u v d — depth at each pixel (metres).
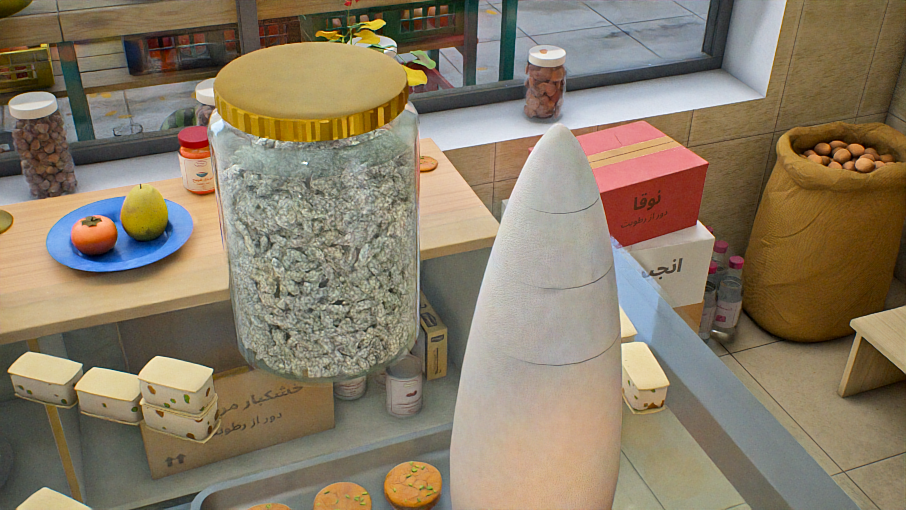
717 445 0.726
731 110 2.288
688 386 0.753
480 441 0.571
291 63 0.688
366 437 1.918
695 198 2.001
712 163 2.357
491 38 3.929
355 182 0.668
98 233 1.594
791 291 2.253
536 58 2.094
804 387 2.197
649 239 1.999
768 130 2.366
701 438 0.756
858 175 2.089
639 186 1.902
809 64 2.300
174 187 1.825
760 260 2.309
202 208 1.764
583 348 0.527
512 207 0.513
